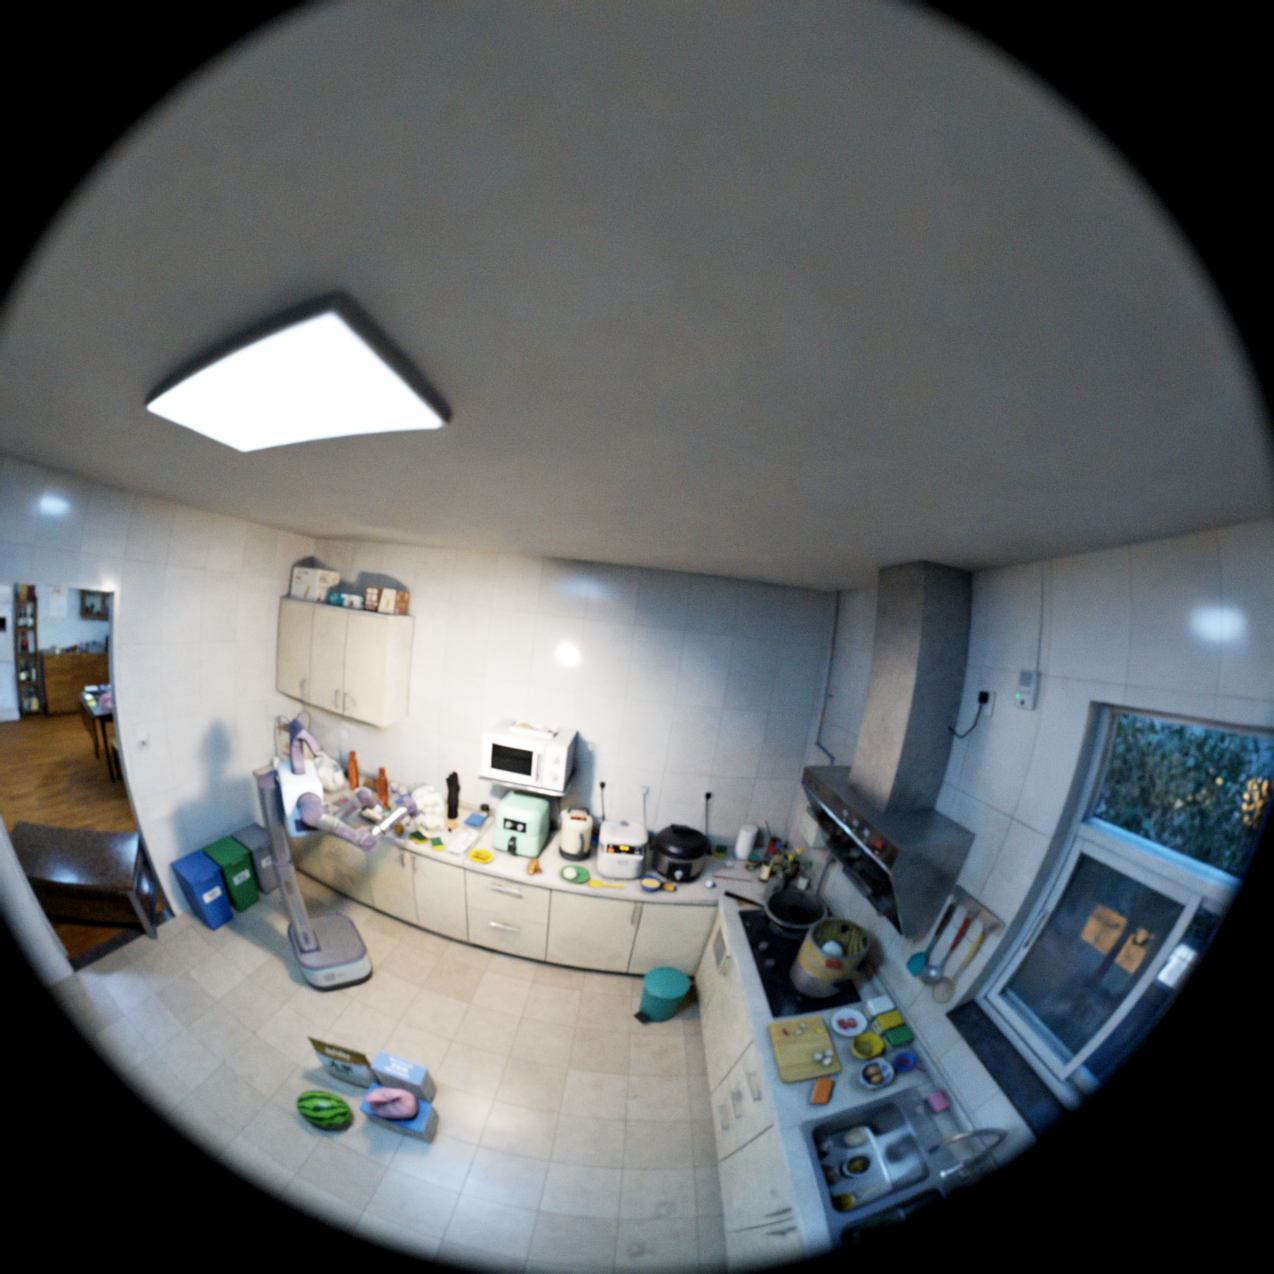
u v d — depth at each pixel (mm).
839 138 91
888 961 885
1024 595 792
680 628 2325
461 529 1715
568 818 2013
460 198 181
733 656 2299
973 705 975
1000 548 751
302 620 2158
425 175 149
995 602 929
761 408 485
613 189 181
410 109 82
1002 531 642
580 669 2352
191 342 248
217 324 241
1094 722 478
